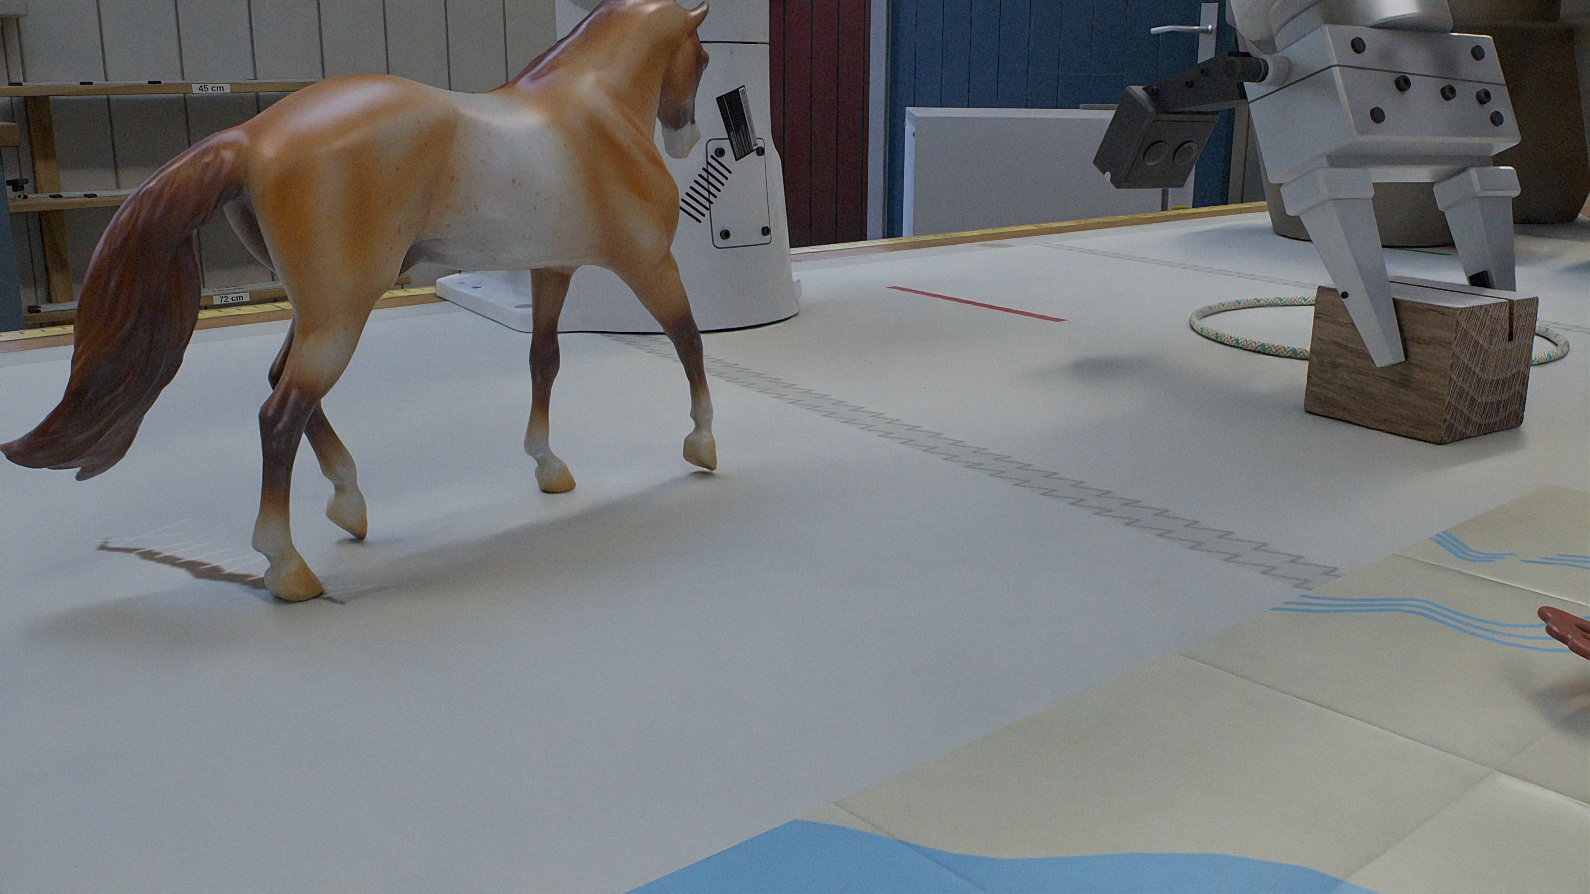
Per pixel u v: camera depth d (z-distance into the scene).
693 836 0.243
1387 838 0.241
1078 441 0.501
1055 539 0.397
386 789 0.257
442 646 0.321
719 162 0.694
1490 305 0.494
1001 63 3.607
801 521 0.411
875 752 0.273
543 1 3.160
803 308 0.772
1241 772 0.264
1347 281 0.501
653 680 0.304
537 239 0.375
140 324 0.323
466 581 0.362
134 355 0.325
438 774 0.263
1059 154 2.232
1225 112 3.189
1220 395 0.573
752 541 0.394
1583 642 0.285
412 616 0.339
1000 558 0.381
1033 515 0.418
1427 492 0.442
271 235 0.325
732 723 0.285
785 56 5.804
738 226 0.706
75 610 0.340
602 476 0.455
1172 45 3.252
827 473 0.460
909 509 0.423
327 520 0.410
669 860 0.235
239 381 0.589
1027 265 0.945
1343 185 0.496
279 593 0.343
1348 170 0.499
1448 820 0.247
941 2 3.708
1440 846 0.238
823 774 0.264
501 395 0.566
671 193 0.414
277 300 2.905
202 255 2.787
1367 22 0.505
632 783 0.261
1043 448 0.491
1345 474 0.462
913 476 0.457
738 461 0.473
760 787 0.259
